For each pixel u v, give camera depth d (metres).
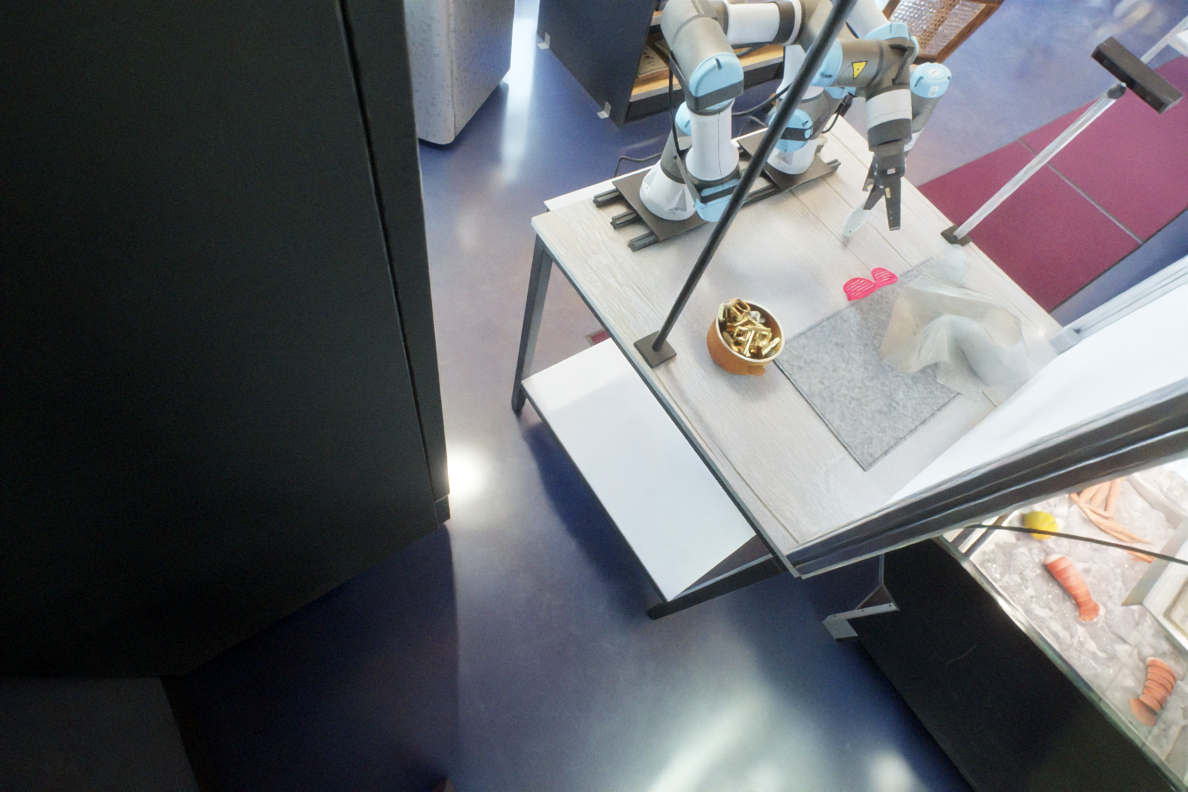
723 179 0.964
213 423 0.641
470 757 1.415
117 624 0.911
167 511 0.731
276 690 1.391
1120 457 0.462
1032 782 1.358
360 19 0.390
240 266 0.491
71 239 0.395
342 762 1.356
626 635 1.631
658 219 1.174
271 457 0.772
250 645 1.421
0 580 0.653
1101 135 3.636
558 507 1.761
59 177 0.361
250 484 0.797
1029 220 3.042
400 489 1.164
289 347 0.613
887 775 1.613
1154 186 3.476
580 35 2.597
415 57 2.002
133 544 0.748
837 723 1.647
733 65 0.764
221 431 0.662
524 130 2.514
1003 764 1.408
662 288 1.125
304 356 0.640
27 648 0.810
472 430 1.815
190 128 0.381
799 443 1.027
